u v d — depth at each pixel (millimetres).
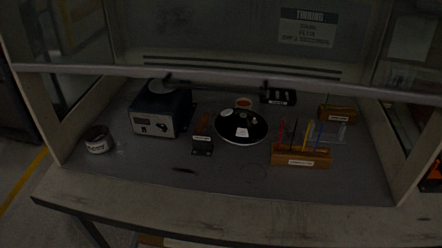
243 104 913
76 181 665
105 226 1477
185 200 638
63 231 1416
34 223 1430
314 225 581
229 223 589
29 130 1882
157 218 594
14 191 1606
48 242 1342
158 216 598
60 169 695
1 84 1721
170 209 615
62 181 661
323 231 567
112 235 1433
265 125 823
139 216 595
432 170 620
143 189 659
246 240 555
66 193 631
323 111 856
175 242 1197
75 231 1427
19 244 1296
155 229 572
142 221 585
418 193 633
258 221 594
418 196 625
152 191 655
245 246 559
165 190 660
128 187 661
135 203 624
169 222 587
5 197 1554
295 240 552
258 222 591
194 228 577
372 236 546
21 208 1504
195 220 594
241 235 565
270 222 591
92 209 600
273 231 572
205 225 584
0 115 1974
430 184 647
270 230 574
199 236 563
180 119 818
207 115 764
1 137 2054
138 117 767
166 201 633
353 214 598
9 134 1984
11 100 1814
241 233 569
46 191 629
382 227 562
